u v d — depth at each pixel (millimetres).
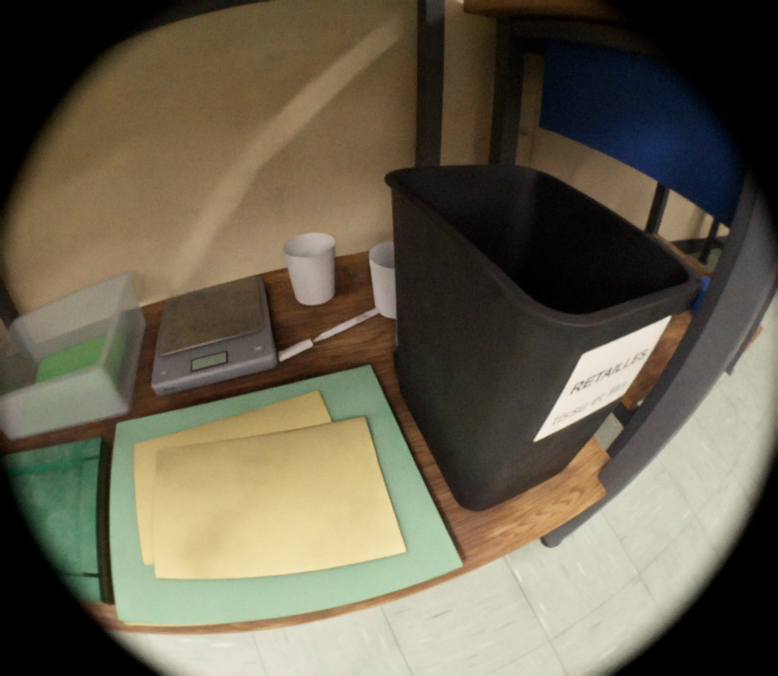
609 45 322
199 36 409
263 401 470
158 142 520
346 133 659
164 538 308
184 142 545
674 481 595
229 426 434
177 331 564
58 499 325
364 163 717
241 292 642
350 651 416
